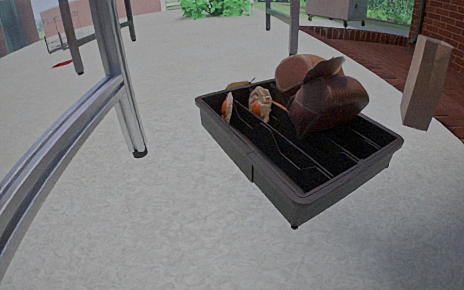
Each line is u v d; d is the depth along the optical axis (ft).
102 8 1.185
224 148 1.855
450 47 1.484
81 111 1.004
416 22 7.114
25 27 21.207
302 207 1.096
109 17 1.225
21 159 0.706
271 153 1.725
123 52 1.457
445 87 4.240
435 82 1.725
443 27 5.777
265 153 1.809
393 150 1.377
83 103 1.128
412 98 1.934
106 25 1.252
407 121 2.075
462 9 4.691
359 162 1.295
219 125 1.699
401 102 2.374
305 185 1.453
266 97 2.012
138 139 1.764
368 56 6.014
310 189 1.416
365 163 1.284
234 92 2.251
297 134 1.711
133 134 1.735
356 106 1.553
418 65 1.897
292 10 3.692
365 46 7.247
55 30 25.225
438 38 6.162
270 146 1.707
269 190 1.393
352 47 6.920
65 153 0.870
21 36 20.641
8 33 18.369
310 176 1.379
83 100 1.129
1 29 17.277
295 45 4.071
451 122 2.118
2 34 17.594
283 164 1.620
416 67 1.962
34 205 0.649
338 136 1.753
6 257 0.476
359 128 1.806
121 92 1.447
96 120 1.134
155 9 25.514
